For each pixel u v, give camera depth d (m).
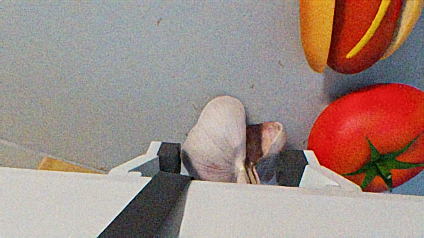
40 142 0.170
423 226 0.082
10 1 0.117
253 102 0.152
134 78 0.142
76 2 0.118
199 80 0.143
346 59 0.110
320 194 0.093
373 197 0.093
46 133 0.165
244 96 0.150
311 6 0.099
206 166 0.141
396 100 0.118
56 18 0.122
